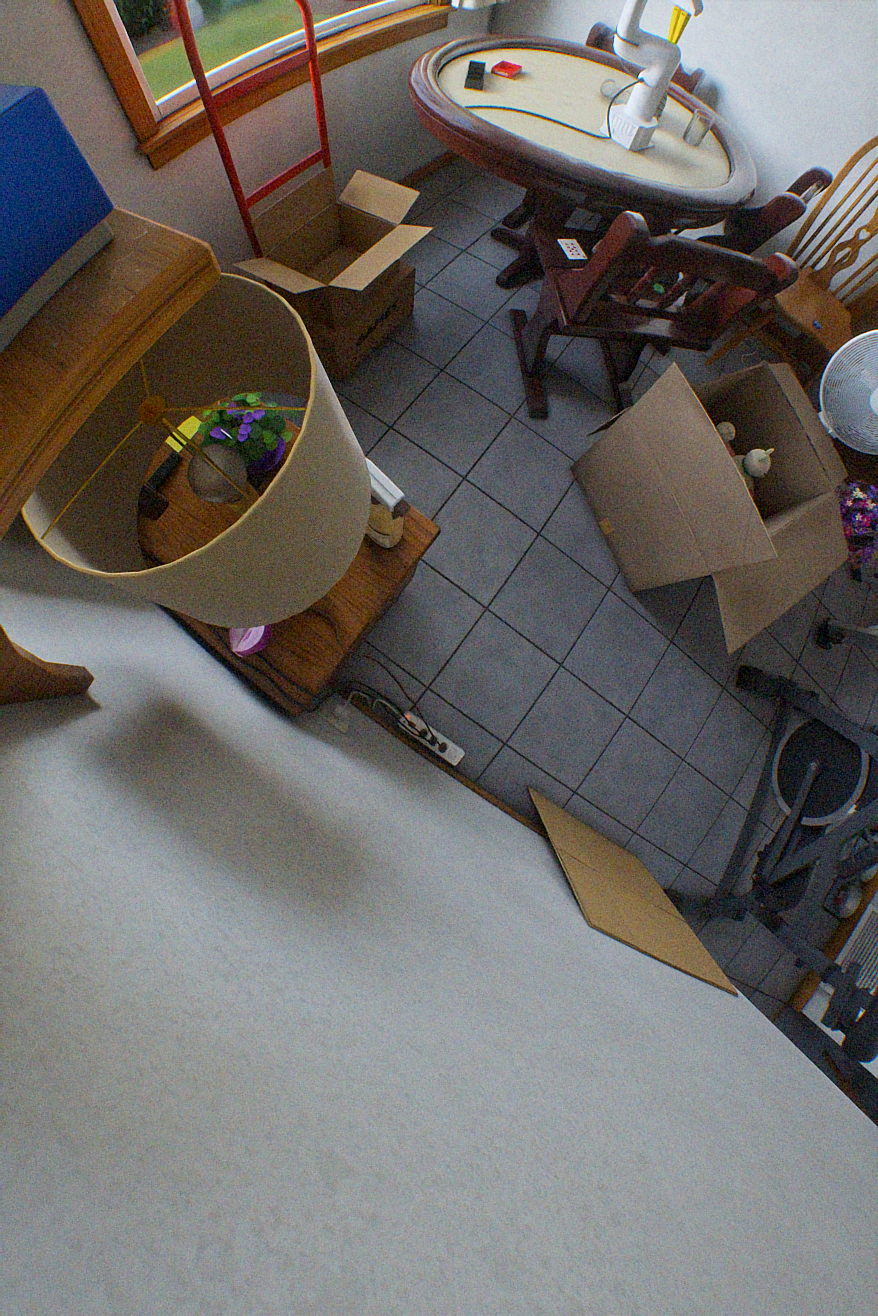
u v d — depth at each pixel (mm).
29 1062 77
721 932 1122
